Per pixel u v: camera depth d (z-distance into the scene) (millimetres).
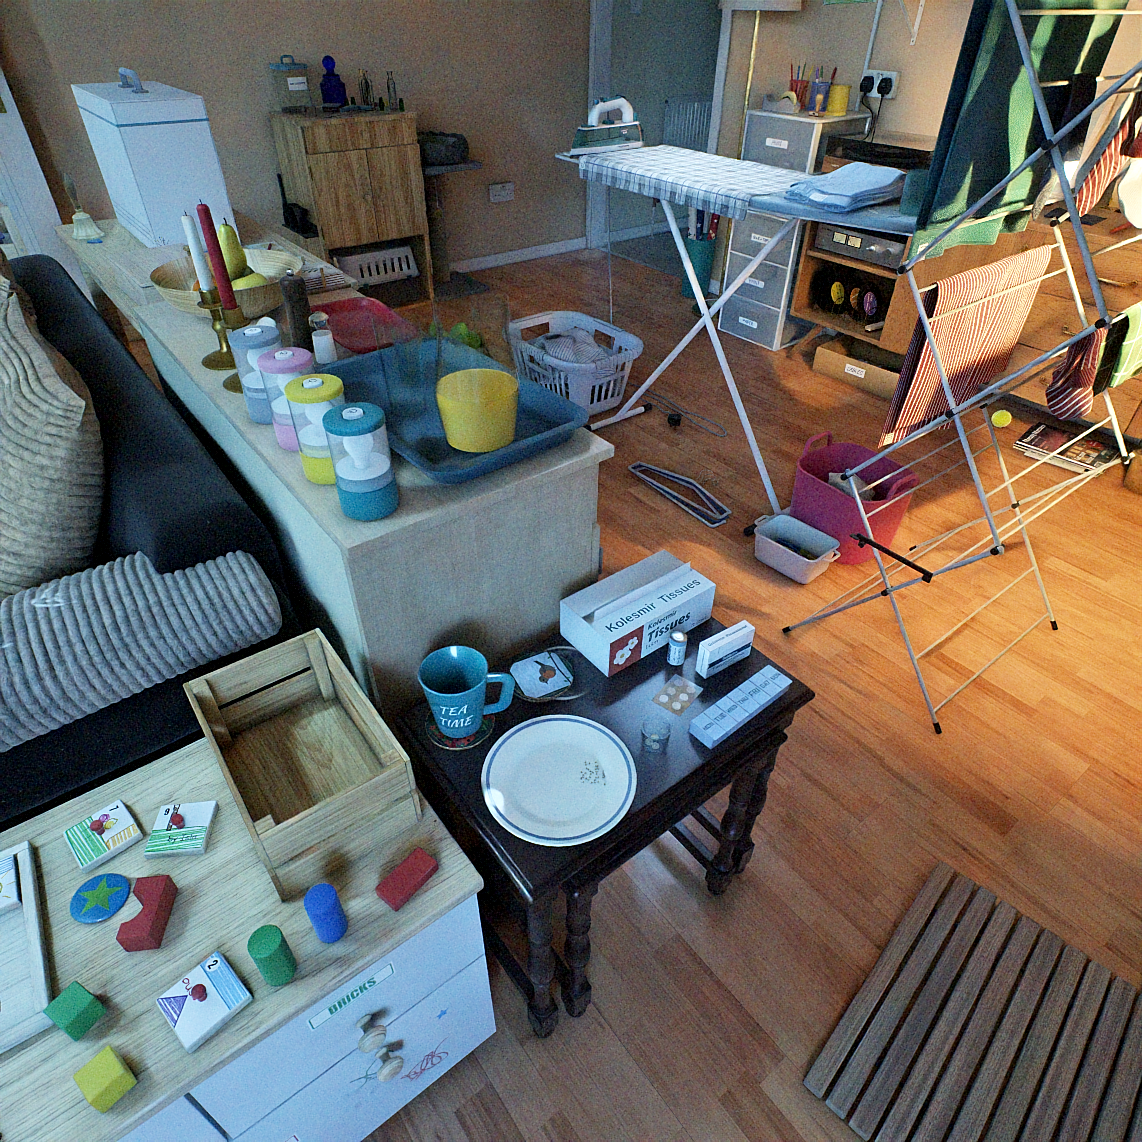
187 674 968
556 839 851
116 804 890
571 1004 1131
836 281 3105
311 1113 880
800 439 2718
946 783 1535
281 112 3256
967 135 1209
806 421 2833
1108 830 1453
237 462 1211
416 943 831
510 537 1034
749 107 3450
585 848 860
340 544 874
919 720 1668
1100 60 1366
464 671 992
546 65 3969
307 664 997
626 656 1076
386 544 890
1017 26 1041
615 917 1305
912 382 1447
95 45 2832
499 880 1265
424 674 951
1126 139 1092
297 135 3123
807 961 1249
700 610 1146
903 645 1860
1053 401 1277
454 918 857
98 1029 709
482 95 3838
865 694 1728
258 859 849
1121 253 2177
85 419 1002
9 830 875
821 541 2089
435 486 966
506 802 894
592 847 866
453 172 3948
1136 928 1300
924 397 1491
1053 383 1236
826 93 2963
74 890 818
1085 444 2643
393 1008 875
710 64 4617
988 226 1426
